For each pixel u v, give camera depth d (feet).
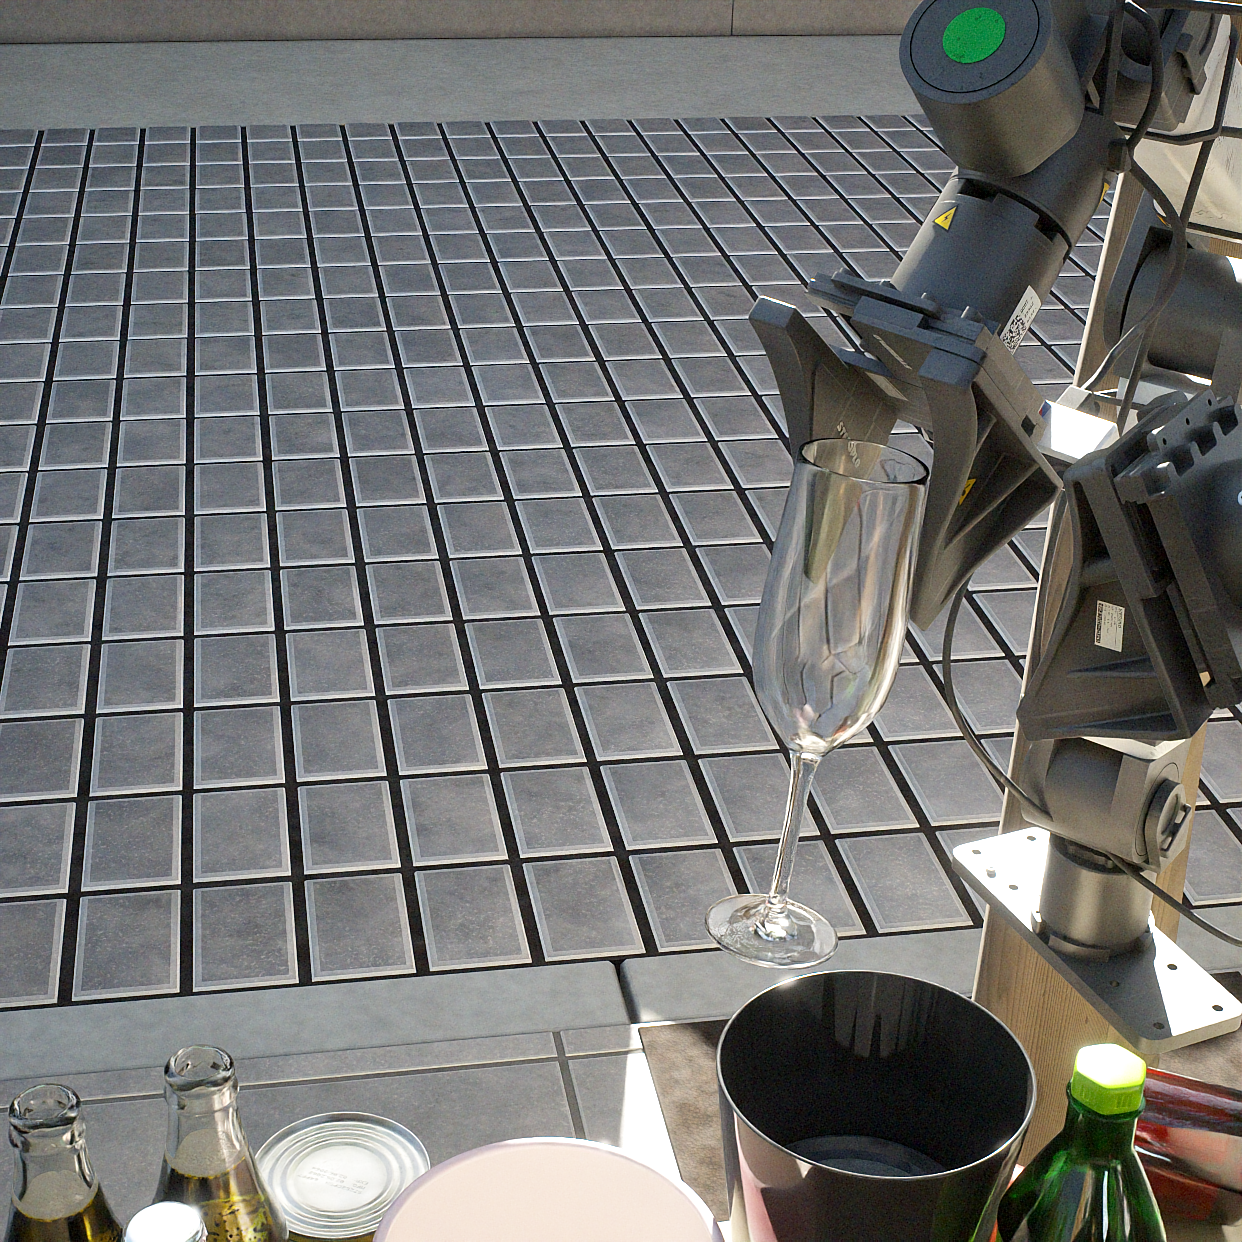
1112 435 2.813
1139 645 2.349
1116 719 2.411
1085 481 2.238
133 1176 7.590
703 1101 8.030
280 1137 2.934
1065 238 2.669
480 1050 8.280
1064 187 2.630
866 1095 3.011
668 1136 7.868
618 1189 2.839
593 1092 8.078
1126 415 3.199
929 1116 2.981
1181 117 2.720
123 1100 7.963
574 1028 8.433
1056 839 3.857
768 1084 2.950
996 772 3.625
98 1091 7.994
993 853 4.149
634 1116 7.962
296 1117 7.899
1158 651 2.273
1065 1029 6.970
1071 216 2.646
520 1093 8.060
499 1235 2.885
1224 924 9.185
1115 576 2.289
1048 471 2.667
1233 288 3.339
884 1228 2.620
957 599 3.476
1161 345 3.417
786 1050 2.953
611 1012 8.517
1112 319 3.446
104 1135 7.777
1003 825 7.006
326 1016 8.439
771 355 2.699
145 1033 8.309
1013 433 2.581
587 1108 7.995
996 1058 2.859
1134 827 3.601
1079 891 3.800
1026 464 2.655
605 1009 8.534
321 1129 2.950
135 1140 7.759
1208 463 2.271
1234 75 2.985
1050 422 2.855
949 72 2.460
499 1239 2.889
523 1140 2.830
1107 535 2.249
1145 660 2.342
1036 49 2.420
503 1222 2.877
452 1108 7.971
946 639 3.495
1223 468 2.276
